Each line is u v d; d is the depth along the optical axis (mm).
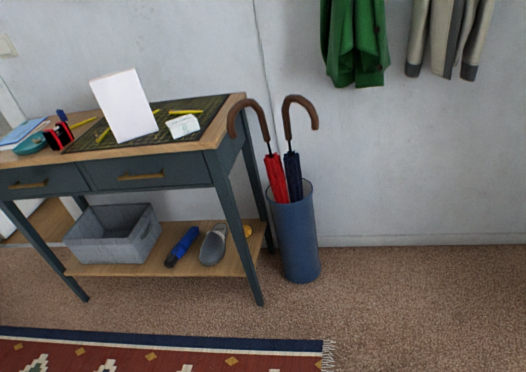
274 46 1119
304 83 1198
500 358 1216
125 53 1166
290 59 1144
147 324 1509
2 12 1084
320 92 1216
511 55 1061
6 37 1135
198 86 1235
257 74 1189
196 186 1081
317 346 1339
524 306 1359
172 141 972
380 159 1383
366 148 1355
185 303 1575
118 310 1586
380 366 1255
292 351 1335
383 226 1628
